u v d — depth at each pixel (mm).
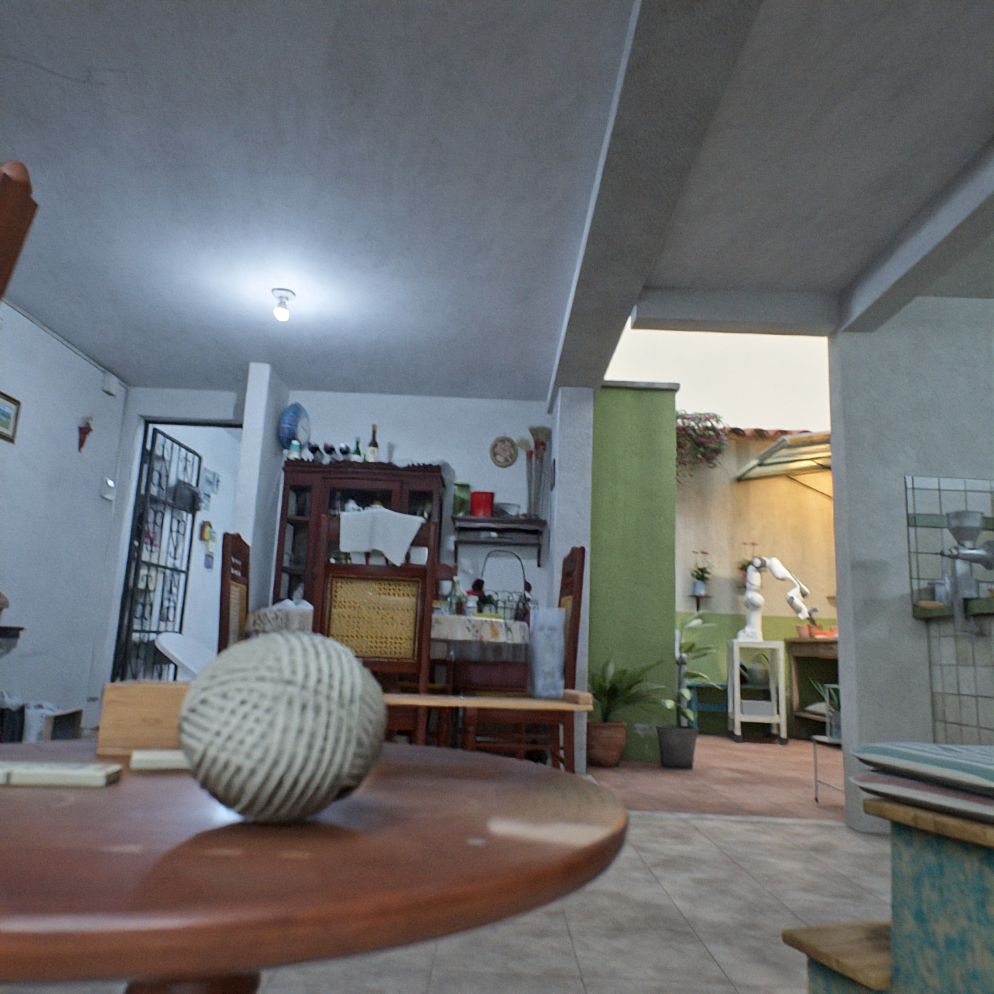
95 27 2233
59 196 3097
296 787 327
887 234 3111
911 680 3299
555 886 313
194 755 335
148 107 2554
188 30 2226
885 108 2416
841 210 2959
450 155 2725
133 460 5352
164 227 3290
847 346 3568
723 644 7263
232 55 2311
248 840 322
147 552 5591
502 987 1566
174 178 2937
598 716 5102
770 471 7508
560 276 3559
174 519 6128
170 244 3429
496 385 5054
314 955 252
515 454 5249
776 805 3690
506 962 1691
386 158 2757
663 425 5465
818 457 6930
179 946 236
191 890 256
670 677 5151
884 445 3484
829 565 7406
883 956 1145
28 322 4253
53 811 362
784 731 6379
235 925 241
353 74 2363
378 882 272
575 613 3302
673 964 1723
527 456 5153
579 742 4386
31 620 4395
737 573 7385
